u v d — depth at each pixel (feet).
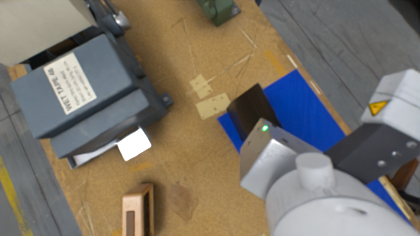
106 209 1.325
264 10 4.890
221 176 1.378
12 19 0.794
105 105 0.957
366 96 4.500
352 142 0.333
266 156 0.425
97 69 0.918
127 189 1.352
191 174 1.378
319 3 4.953
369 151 0.312
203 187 1.362
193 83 1.506
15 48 0.870
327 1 4.968
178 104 1.473
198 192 1.355
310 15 4.883
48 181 4.039
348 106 4.447
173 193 1.352
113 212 1.322
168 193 1.349
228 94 1.494
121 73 0.916
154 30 1.588
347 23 4.856
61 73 0.910
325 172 0.277
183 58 1.545
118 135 1.177
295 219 0.266
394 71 4.629
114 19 1.144
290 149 0.411
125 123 1.017
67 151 0.923
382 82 0.325
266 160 0.427
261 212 1.337
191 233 1.305
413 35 4.821
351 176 0.333
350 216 0.227
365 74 4.603
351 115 4.408
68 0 0.838
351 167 0.334
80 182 1.356
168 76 1.514
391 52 4.723
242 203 1.346
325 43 4.741
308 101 1.490
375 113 0.301
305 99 1.493
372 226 0.209
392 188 1.381
